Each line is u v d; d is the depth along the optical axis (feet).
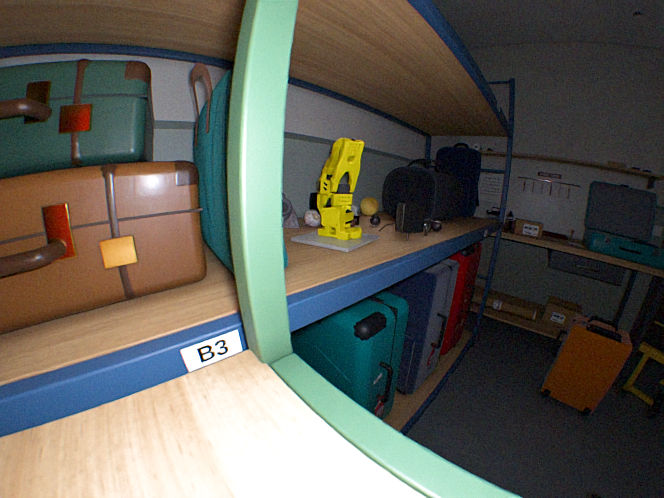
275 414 0.396
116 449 0.208
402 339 2.494
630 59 2.769
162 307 0.692
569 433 2.553
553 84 4.399
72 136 0.421
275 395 0.444
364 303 2.287
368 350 1.996
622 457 1.770
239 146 0.388
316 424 0.388
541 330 4.537
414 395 3.433
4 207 0.229
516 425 2.957
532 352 4.805
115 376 0.388
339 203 1.930
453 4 3.698
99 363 0.371
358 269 1.255
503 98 5.415
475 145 5.927
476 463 2.423
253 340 0.533
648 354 2.745
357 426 0.395
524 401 3.428
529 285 6.069
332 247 1.594
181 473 0.226
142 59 1.142
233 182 0.430
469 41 5.140
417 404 3.249
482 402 3.539
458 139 6.515
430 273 2.758
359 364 2.036
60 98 0.333
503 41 4.709
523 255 6.067
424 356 3.157
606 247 3.390
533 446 2.509
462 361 4.672
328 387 0.491
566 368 3.088
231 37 1.303
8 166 0.244
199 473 0.239
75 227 0.460
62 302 0.439
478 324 5.008
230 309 0.759
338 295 1.043
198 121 1.217
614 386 3.238
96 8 0.448
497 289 6.753
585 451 2.144
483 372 4.301
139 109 0.595
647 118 3.015
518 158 5.569
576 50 3.642
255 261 0.468
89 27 0.549
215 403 0.388
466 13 3.931
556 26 3.331
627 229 3.845
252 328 0.513
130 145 0.612
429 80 2.212
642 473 1.355
